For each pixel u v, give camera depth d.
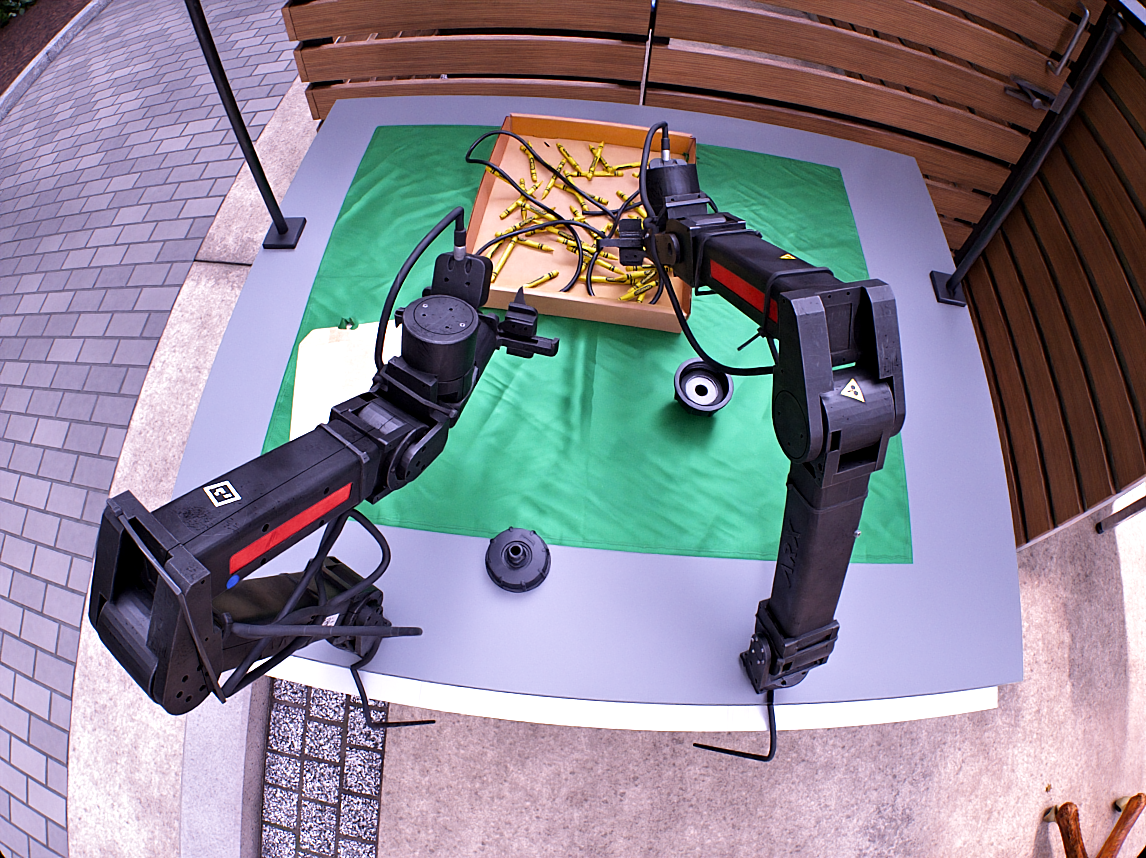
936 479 0.761
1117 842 0.971
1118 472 0.917
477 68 1.142
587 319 0.847
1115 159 0.882
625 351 0.830
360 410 0.486
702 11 0.982
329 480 0.408
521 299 0.650
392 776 1.278
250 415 0.776
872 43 0.971
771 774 1.297
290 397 0.788
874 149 1.060
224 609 0.377
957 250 1.529
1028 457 1.257
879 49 0.979
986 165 1.174
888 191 1.006
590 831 1.238
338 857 1.167
